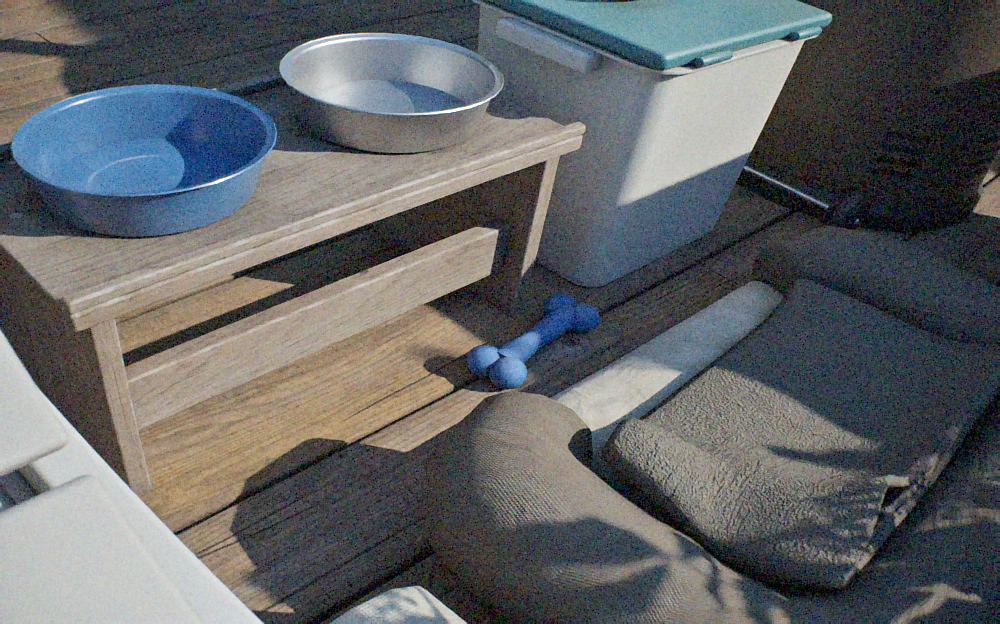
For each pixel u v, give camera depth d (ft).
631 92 2.957
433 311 3.419
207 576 1.212
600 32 2.870
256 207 2.392
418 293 3.074
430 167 2.658
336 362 3.136
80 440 1.377
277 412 2.915
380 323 3.328
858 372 2.953
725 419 2.695
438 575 2.487
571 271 3.608
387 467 2.783
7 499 1.394
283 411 2.922
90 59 4.870
